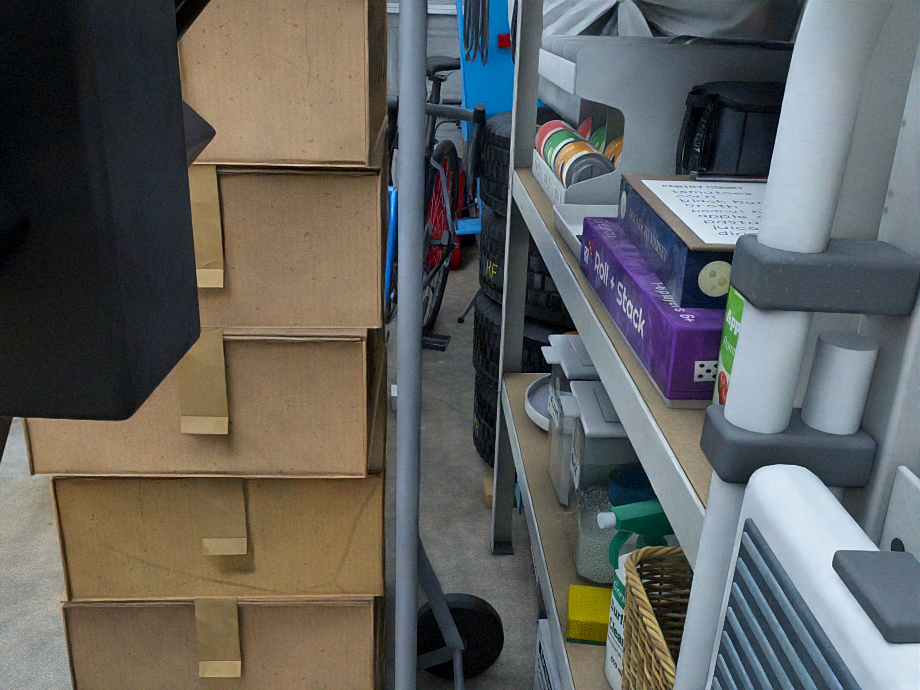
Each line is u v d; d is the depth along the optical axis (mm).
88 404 355
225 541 1001
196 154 541
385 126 1122
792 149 313
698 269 724
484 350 2169
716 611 379
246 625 1051
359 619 1055
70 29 304
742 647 320
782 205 320
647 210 862
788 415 350
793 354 337
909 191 335
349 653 1072
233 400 933
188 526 1000
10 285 338
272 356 916
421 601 1835
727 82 1189
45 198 325
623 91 1263
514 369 1885
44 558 1936
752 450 346
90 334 344
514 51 1680
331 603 1040
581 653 1085
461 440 2503
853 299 325
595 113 1517
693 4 1828
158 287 381
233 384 926
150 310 373
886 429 349
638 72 1255
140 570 1016
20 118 315
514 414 1698
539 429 1642
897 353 342
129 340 352
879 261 322
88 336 344
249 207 873
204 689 1082
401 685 1055
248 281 900
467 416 2647
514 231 1777
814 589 275
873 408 359
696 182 960
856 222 420
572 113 2053
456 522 2113
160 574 1020
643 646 802
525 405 1681
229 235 882
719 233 750
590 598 1128
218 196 863
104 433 942
